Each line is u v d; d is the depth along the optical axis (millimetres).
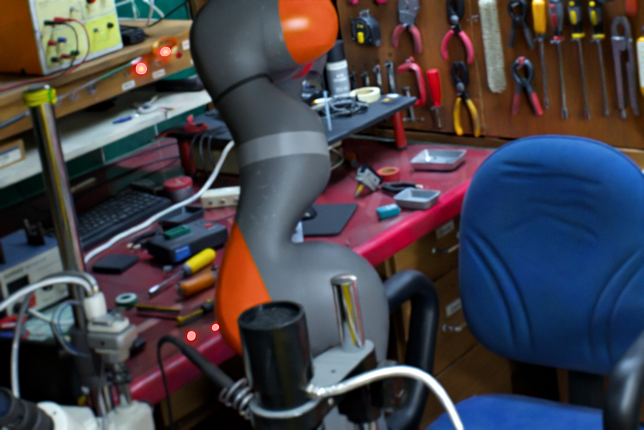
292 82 2424
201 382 3388
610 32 2961
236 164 3294
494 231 2705
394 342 2940
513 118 3187
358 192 3034
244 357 1399
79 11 2953
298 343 1385
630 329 2544
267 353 1375
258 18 1987
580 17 2977
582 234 2605
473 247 2735
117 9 3601
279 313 1418
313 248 1908
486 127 3243
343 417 1901
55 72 2923
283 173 1923
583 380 2754
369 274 1908
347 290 1493
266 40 1988
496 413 2668
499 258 2709
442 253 2982
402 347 2945
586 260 2599
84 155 3532
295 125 1949
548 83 3099
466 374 3124
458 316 3087
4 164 2805
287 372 1382
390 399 1472
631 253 2539
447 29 3234
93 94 2971
